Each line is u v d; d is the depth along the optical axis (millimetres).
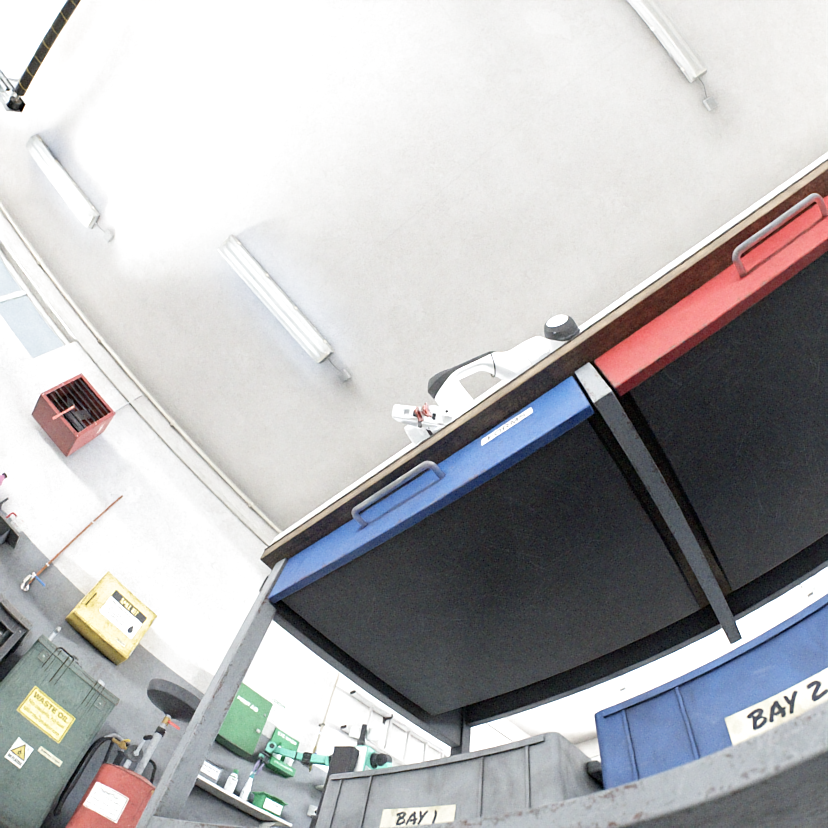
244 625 781
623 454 735
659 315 618
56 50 2436
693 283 593
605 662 948
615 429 577
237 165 2873
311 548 893
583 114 2445
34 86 2589
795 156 2240
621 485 627
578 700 5079
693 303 566
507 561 717
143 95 2646
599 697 5014
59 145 2855
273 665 3330
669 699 372
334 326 3353
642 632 760
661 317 608
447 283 3101
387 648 862
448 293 3132
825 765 133
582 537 677
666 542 767
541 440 605
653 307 620
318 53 2454
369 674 936
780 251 482
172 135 2793
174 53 2482
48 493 2552
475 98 2502
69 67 2518
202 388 3752
